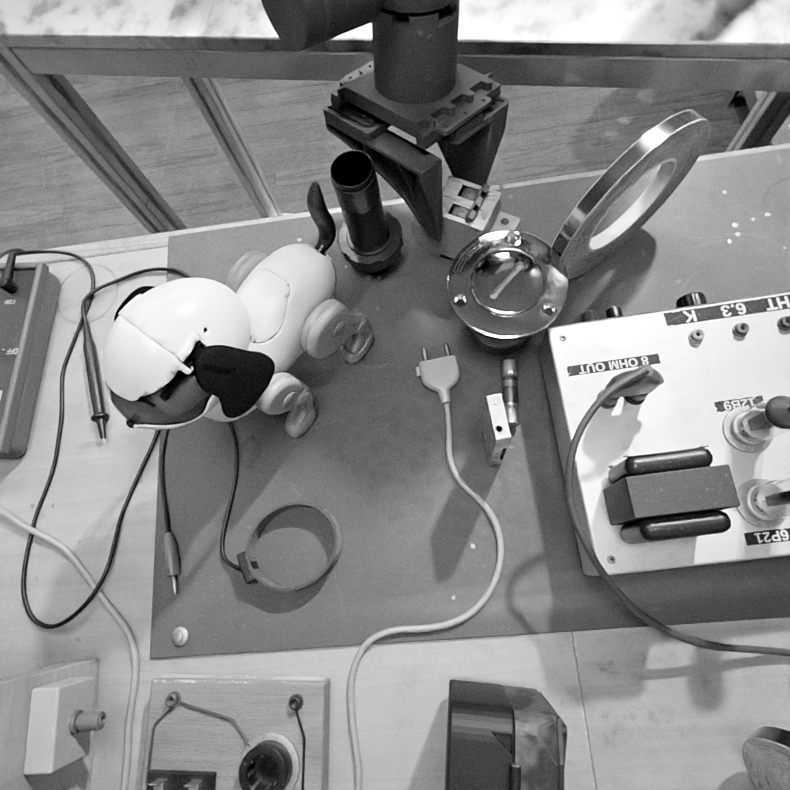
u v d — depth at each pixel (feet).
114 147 2.650
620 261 1.590
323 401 1.584
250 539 1.440
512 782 0.986
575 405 1.314
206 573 1.489
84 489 1.608
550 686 1.322
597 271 1.590
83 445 1.647
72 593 1.527
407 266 1.670
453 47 1.211
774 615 1.298
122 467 1.612
